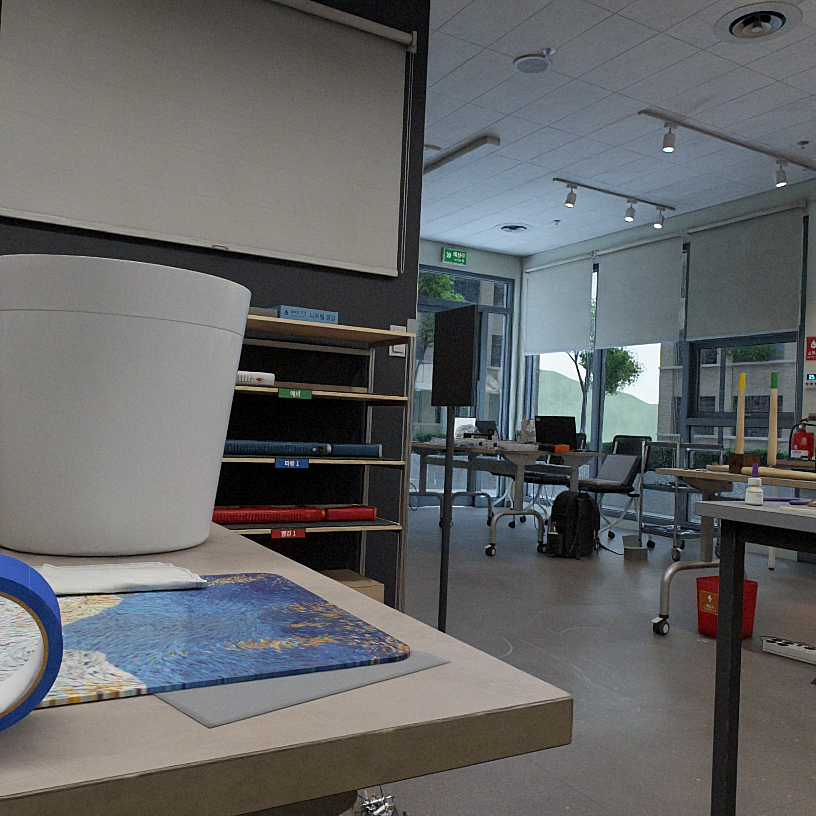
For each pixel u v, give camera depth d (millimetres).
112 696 369
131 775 294
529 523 7127
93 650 432
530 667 2786
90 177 2548
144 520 741
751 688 2662
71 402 706
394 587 3142
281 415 2900
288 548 2915
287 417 2912
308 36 2935
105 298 701
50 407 707
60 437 709
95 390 708
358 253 3035
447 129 5002
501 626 3348
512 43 3852
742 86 4207
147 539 745
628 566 5030
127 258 2625
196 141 2723
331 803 362
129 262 705
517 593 4042
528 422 6065
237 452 2532
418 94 3192
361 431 3066
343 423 3027
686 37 3719
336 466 3012
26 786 280
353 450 2740
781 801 1834
